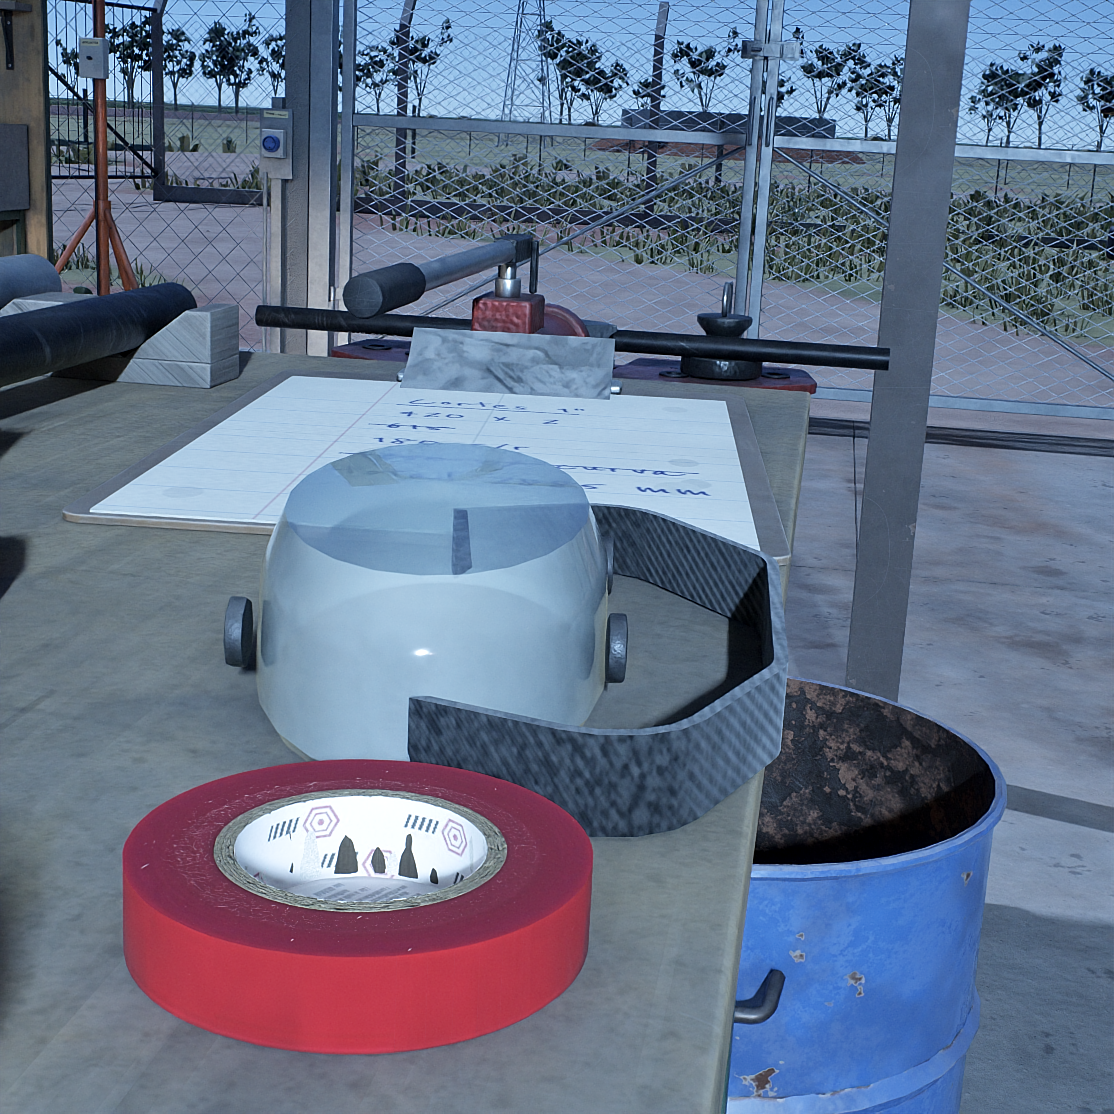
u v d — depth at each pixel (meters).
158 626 0.424
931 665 3.153
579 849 0.269
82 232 5.290
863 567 2.522
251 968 0.233
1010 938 2.078
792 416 0.794
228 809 0.277
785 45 5.594
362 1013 0.233
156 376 0.788
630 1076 0.233
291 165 5.907
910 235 2.397
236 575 0.474
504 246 1.581
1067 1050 1.826
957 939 1.105
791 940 1.029
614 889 0.290
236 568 0.481
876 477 2.487
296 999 0.232
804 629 3.343
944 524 4.335
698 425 0.733
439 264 1.332
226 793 0.284
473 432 0.689
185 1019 0.241
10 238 6.099
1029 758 2.697
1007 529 4.315
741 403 0.805
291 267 6.072
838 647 3.236
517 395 0.789
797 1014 1.043
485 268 1.501
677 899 0.288
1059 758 2.704
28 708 0.362
